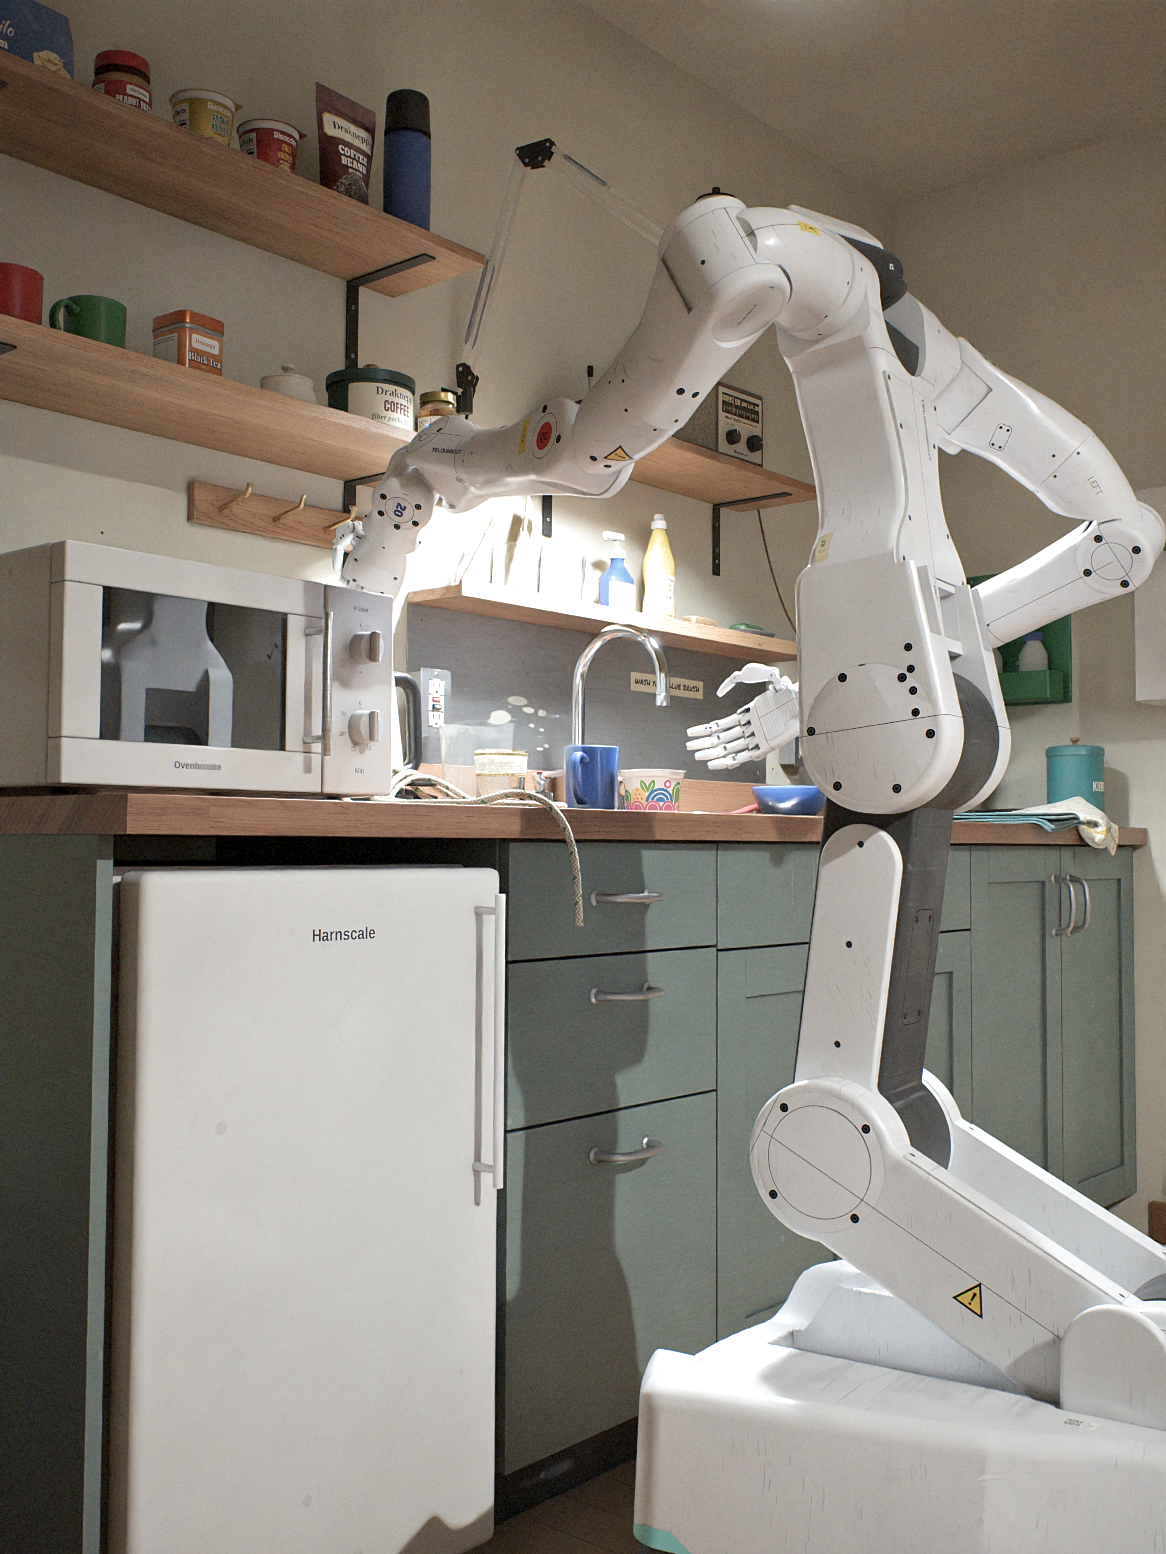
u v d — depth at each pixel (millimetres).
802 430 3531
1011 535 3639
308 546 2413
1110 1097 3293
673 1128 2107
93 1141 1453
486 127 2751
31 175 2067
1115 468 1736
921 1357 1629
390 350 2558
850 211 3724
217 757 1716
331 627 1790
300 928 1608
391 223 2268
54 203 2092
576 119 2943
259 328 2352
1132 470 3454
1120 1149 3327
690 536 3188
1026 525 3615
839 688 1490
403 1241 1707
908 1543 1261
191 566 1697
